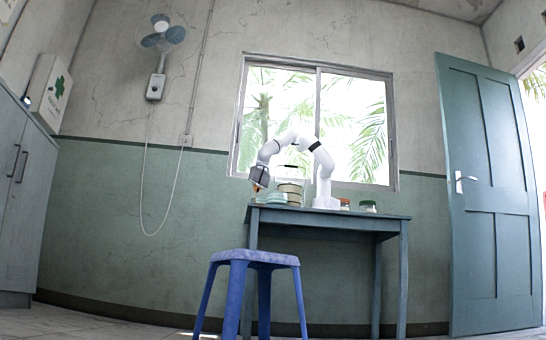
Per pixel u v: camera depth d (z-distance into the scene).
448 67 2.798
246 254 1.604
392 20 3.316
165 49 2.771
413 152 2.916
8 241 1.412
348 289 2.526
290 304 2.444
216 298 2.389
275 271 2.498
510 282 2.358
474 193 2.495
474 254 2.371
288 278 2.495
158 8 3.007
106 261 2.347
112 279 2.318
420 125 3.002
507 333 2.103
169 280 2.378
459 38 3.394
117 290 2.301
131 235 2.428
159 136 2.665
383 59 3.151
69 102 2.641
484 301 2.268
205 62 2.899
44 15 2.136
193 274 2.415
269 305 1.916
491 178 2.571
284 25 3.113
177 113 2.738
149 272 2.373
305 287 2.492
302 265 2.535
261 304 1.933
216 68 2.896
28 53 2.041
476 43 3.418
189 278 2.403
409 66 3.173
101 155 2.559
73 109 2.629
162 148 2.642
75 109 2.632
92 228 2.397
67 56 2.649
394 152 2.924
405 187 2.815
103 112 2.658
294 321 2.412
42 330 1.079
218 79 2.869
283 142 2.266
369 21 3.266
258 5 3.146
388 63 3.146
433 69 3.208
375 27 3.254
